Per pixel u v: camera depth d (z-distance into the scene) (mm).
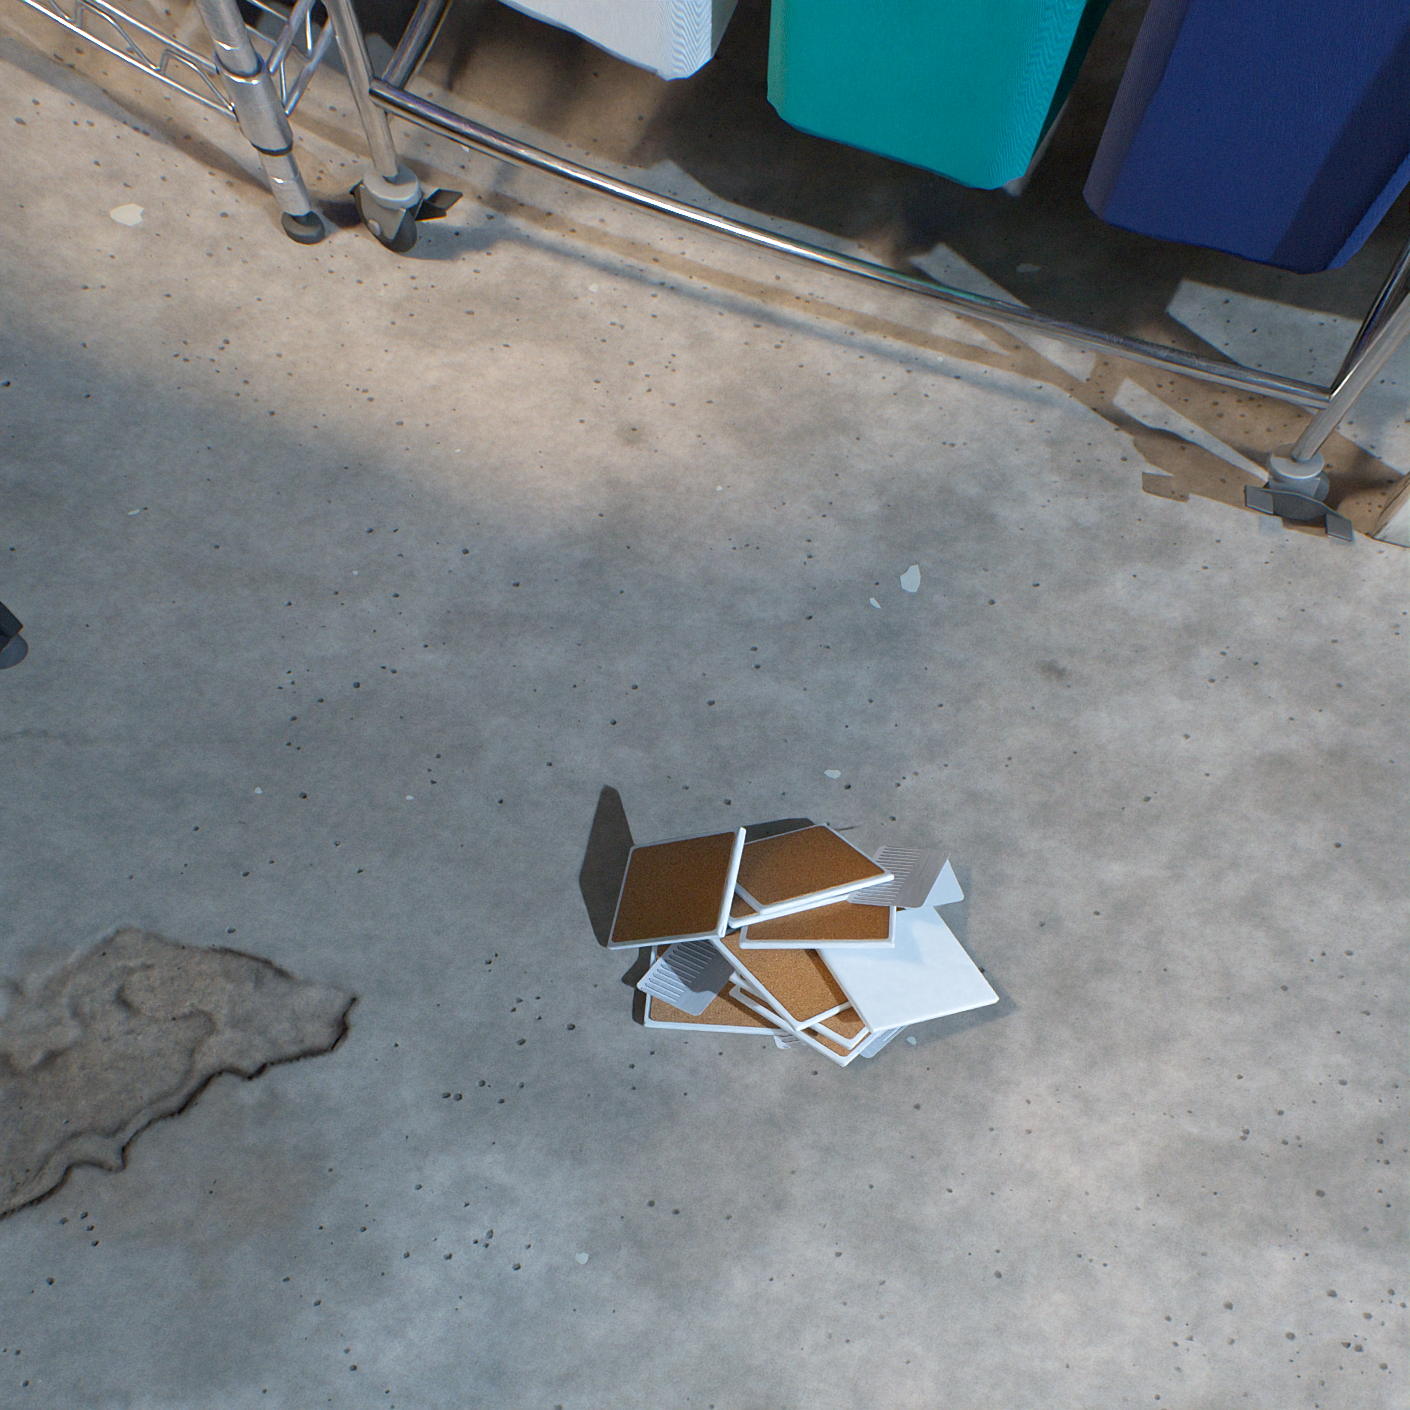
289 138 1035
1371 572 1049
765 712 969
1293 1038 895
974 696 985
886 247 1147
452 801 925
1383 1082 887
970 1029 884
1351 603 1037
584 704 962
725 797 940
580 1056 859
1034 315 958
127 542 988
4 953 862
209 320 1069
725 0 935
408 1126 835
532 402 1063
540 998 873
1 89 1119
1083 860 938
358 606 981
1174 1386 804
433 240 1116
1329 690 1005
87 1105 832
